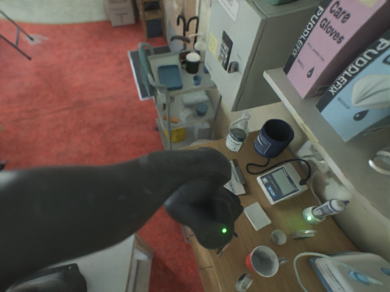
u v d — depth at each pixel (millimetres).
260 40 583
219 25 751
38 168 205
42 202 177
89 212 206
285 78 591
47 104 2162
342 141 481
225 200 518
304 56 519
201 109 1482
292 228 744
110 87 2310
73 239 194
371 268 611
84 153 1868
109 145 1918
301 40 520
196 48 1279
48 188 186
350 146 475
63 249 191
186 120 1491
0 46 2585
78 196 202
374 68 409
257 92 774
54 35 2793
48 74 2401
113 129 2013
